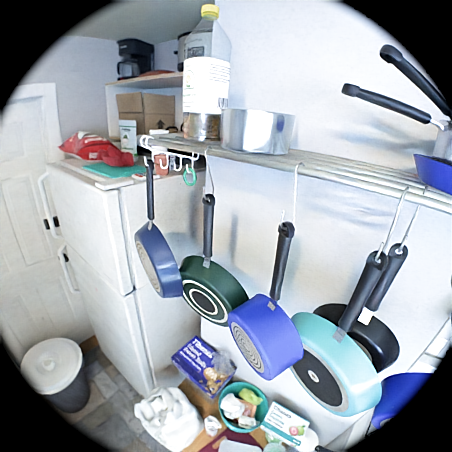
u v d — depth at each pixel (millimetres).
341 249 592
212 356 1099
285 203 649
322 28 440
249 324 429
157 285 636
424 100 376
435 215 433
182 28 1068
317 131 533
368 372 343
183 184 981
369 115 453
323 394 424
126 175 864
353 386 341
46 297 1522
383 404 334
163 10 839
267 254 749
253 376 1037
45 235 1410
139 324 1043
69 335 1769
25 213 1259
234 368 1043
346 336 378
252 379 1051
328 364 374
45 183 1307
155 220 918
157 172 916
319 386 427
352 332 394
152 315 1100
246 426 885
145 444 1260
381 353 369
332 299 655
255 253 779
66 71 1100
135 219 836
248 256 803
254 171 676
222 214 813
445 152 273
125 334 1090
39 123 1161
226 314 567
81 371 1374
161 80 1091
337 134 507
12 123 1034
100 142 1049
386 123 438
